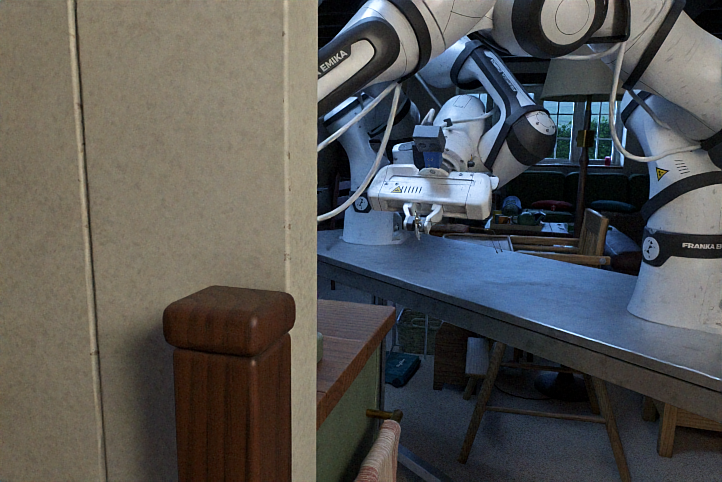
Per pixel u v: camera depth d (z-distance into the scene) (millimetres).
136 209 348
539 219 4624
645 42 720
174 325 289
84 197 361
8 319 394
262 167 319
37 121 359
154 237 348
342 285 4499
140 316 361
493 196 6694
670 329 815
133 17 327
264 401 297
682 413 2018
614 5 693
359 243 1469
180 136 331
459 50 990
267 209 323
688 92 750
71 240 367
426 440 2145
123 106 339
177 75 325
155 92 331
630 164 6633
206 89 321
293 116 317
